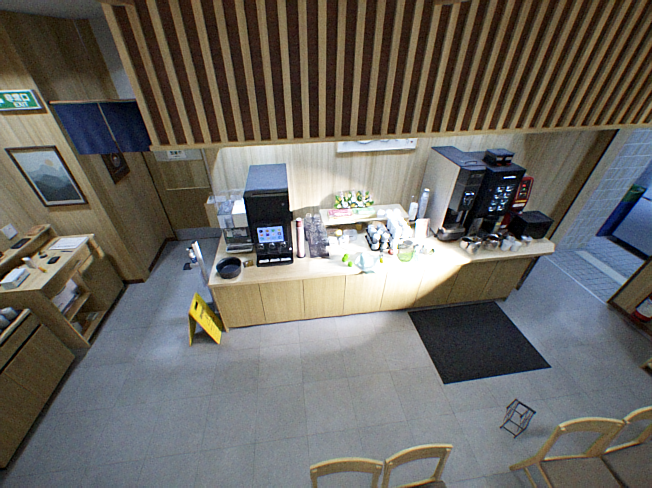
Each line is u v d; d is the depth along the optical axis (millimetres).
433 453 1603
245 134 1867
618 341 2963
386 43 1652
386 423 2357
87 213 3097
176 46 1536
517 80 1847
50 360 2526
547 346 2929
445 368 2745
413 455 1585
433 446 1566
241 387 2622
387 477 1584
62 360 2655
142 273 3767
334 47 1632
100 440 2275
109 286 3365
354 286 2917
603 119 2099
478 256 2893
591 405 2444
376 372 2726
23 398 2248
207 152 2859
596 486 1671
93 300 3165
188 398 2545
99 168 3068
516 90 1913
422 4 1537
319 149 2989
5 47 2165
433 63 1748
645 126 2179
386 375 2700
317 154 3020
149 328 3186
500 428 2311
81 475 2086
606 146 3275
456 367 2751
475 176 2568
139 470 2110
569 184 3706
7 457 2084
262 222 2353
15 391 2190
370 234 3032
